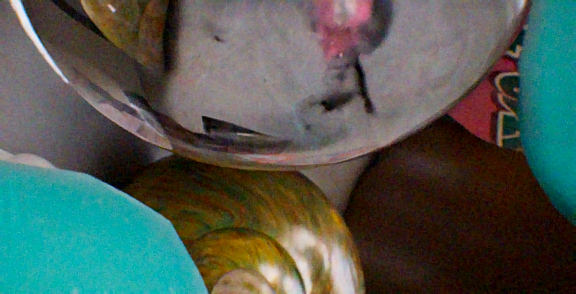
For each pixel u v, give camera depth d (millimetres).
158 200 409
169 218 405
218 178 416
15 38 351
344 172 640
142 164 442
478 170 652
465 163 656
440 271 638
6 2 342
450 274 636
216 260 389
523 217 633
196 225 405
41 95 372
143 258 88
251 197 415
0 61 348
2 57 348
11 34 349
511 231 631
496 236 632
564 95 93
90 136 404
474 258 633
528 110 97
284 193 423
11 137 365
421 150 665
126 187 419
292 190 426
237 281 382
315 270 423
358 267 441
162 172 418
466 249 635
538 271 621
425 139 670
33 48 360
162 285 88
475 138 672
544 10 96
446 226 641
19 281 81
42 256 83
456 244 637
